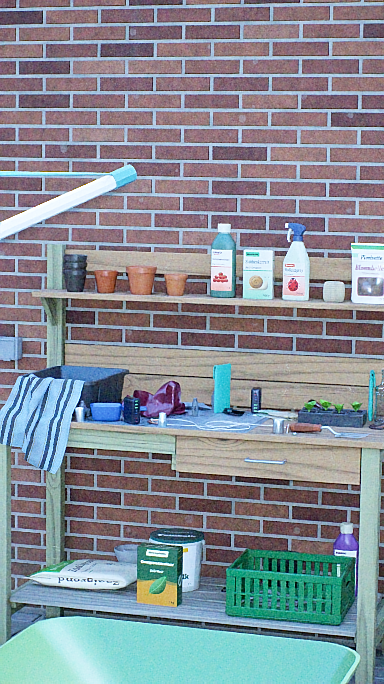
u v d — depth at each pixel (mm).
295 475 5173
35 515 6102
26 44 5906
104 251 5858
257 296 5605
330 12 5561
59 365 5932
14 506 6121
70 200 2572
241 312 5768
